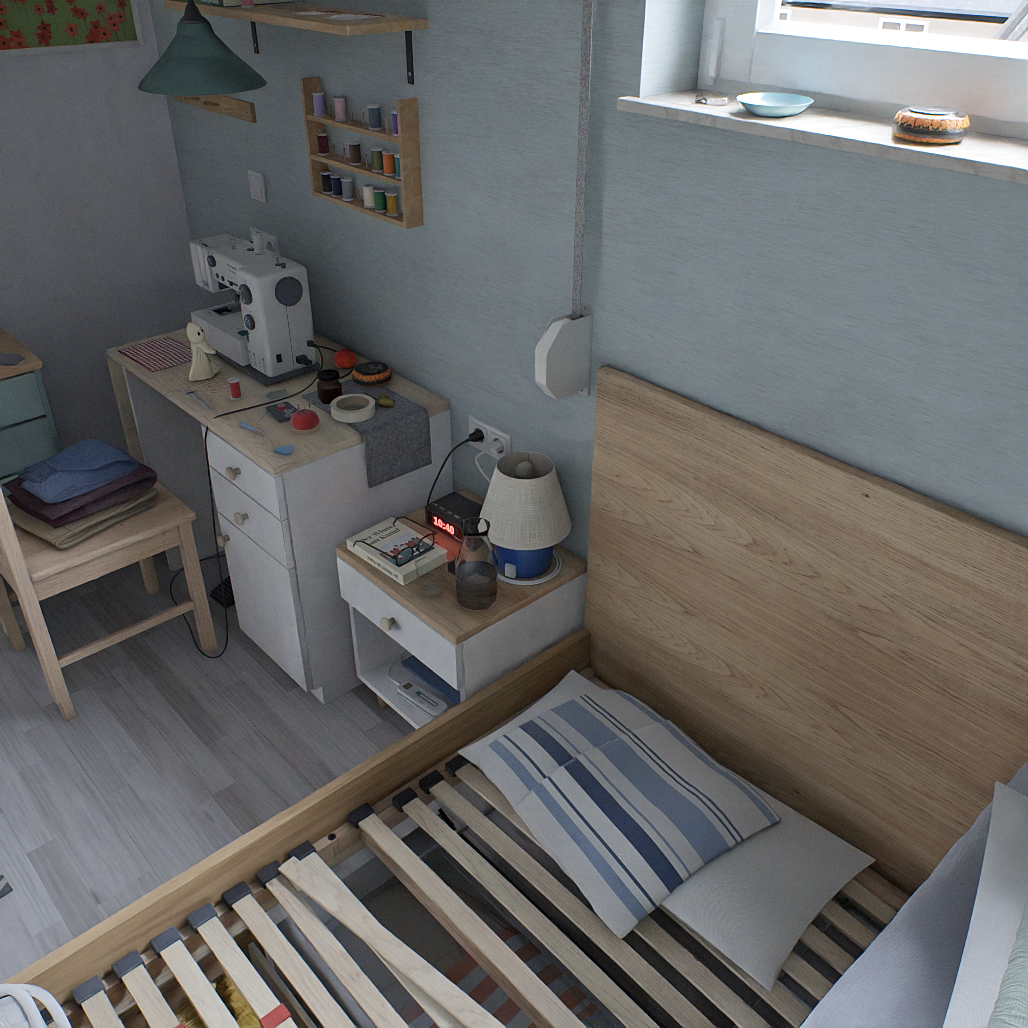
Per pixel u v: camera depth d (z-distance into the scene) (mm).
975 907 1150
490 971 1663
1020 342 1320
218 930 1680
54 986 1562
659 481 1892
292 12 2080
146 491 2514
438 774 1976
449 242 2179
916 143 1333
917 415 1474
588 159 1781
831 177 1438
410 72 2062
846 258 1468
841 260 1475
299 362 2478
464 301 2216
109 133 2894
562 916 2022
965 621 1496
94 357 3137
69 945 1571
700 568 1895
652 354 1838
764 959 1552
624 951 1638
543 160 1868
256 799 2284
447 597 2098
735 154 1546
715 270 1658
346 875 2106
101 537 2401
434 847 1887
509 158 1936
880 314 1459
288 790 2307
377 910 1975
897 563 1550
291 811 1804
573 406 2064
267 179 2684
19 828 2211
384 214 2259
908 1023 1129
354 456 2260
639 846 1688
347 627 2475
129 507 2458
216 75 2093
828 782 1845
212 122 2802
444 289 2256
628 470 1948
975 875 1298
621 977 1907
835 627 1694
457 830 1922
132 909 1628
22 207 2815
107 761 2384
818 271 1511
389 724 2493
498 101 1901
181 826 2217
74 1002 1588
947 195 1322
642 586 2047
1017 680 1465
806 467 1616
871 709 1700
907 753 1675
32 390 2643
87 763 2379
